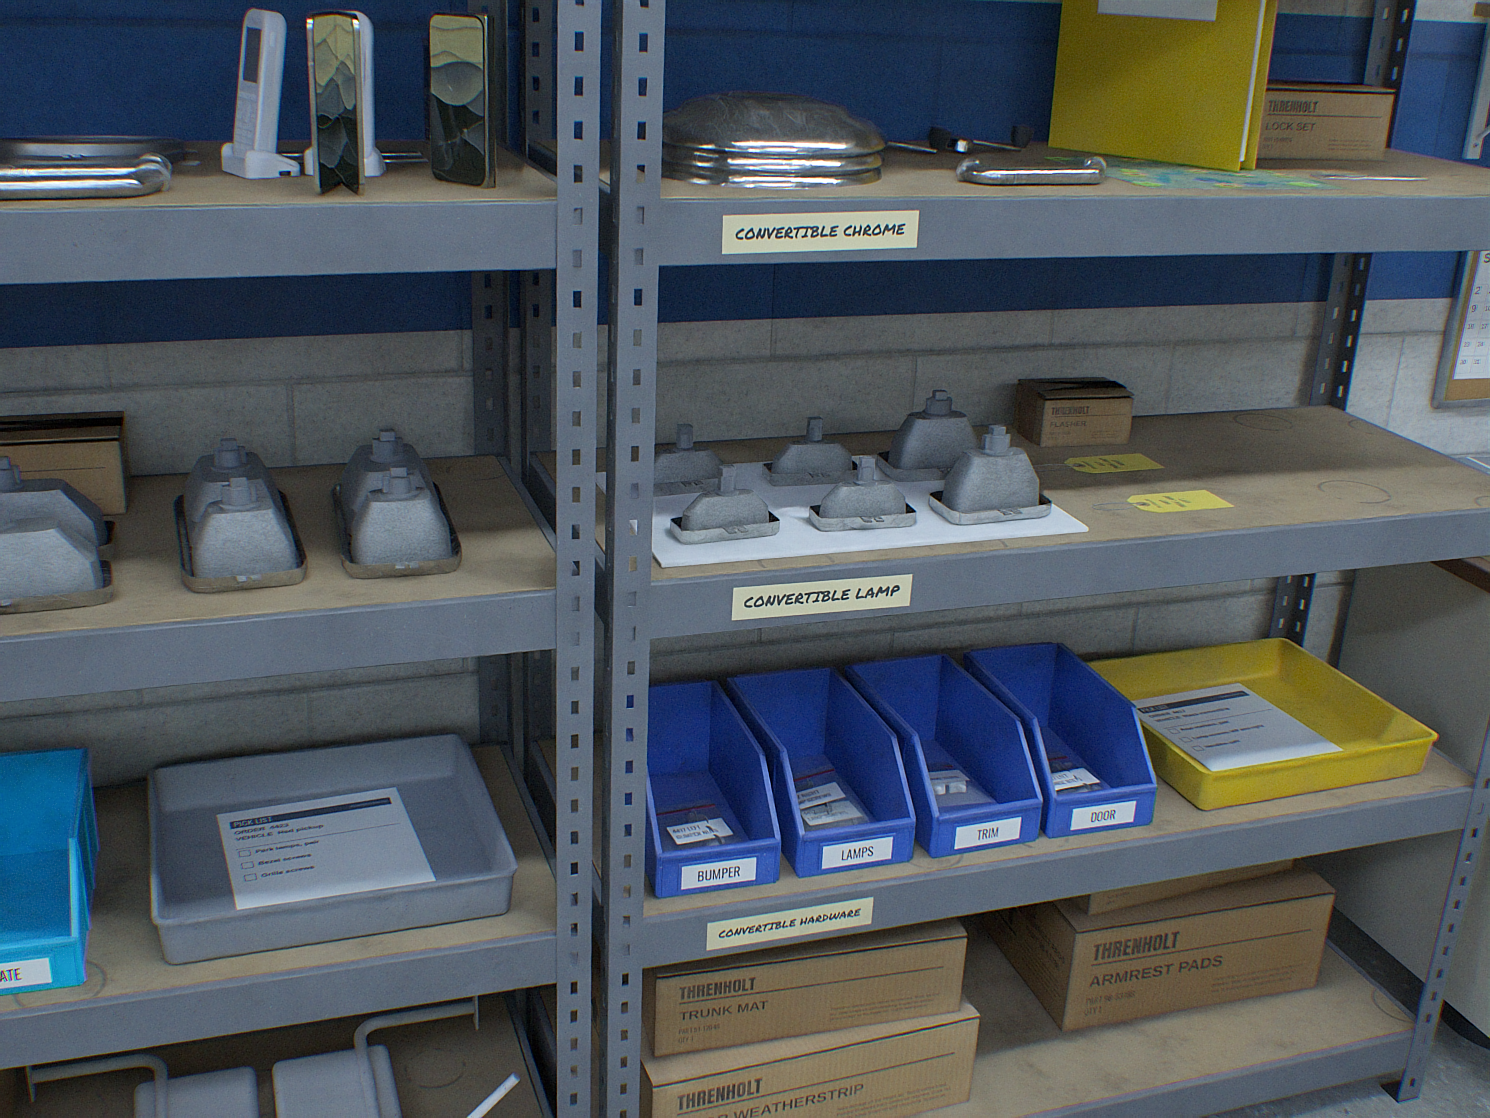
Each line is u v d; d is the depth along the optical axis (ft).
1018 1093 6.872
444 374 6.360
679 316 6.592
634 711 5.369
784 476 6.123
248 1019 5.322
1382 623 7.996
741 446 6.679
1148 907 7.270
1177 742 7.143
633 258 4.810
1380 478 6.645
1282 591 8.080
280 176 4.897
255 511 5.029
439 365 6.340
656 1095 6.174
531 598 5.109
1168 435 7.107
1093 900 7.160
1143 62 6.157
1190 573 5.937
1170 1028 7.332
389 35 5.838
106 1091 6.624
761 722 6.267
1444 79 7.389
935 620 7.541
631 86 4.623
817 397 6.928
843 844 6.009
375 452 5.562
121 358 5.937
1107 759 6.747
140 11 5.541
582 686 5.272
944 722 6.973
